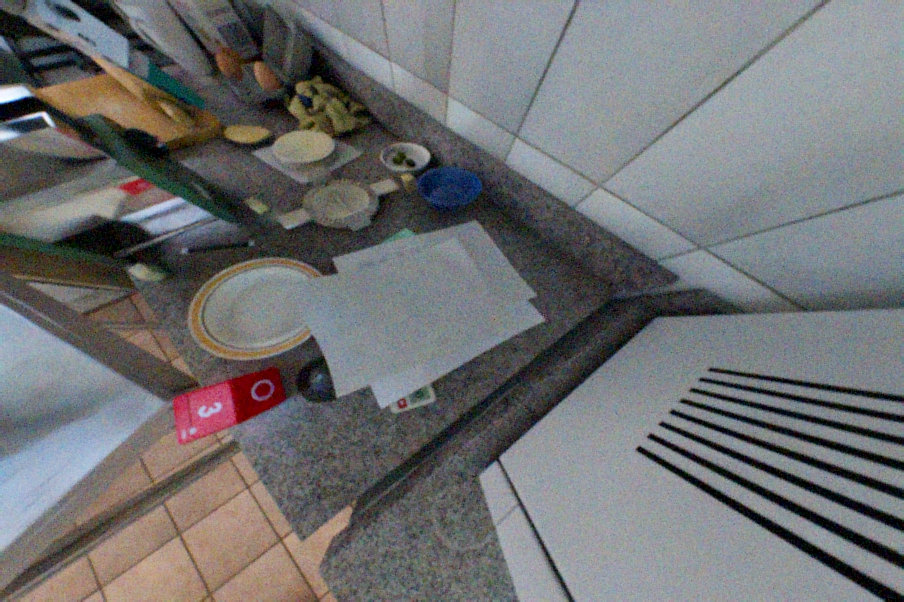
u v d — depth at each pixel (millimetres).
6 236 191
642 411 151
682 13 119
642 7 126
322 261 291
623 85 155
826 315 138
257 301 260
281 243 299
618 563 94
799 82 111
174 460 887
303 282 249
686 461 112
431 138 325
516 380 264
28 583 221
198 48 406
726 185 156
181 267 279
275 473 206
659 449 124
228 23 382
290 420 222
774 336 145
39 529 193
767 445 100
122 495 841
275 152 337
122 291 1096
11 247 853
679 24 122
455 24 202
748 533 82
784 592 68
